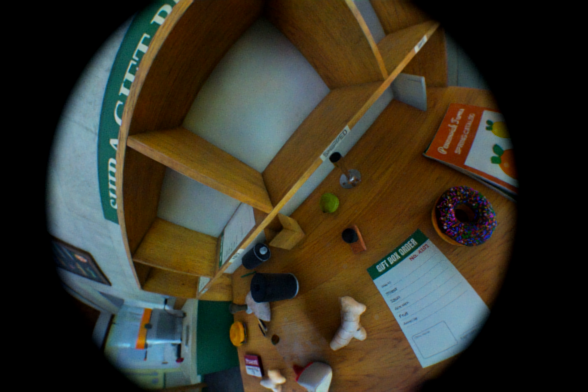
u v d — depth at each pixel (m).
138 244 0.204
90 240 0.224
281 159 0.276
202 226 0.381
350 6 0.051
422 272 0.128
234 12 0.072
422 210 0.166
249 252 0.445
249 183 0.227
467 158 0.101
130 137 0.081
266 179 0.292
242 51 0.153
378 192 0.255
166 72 0.076
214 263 0.345
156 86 0.078
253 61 0.172
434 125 0.170
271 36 0.145
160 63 0.060
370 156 0.305
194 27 0.056
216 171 0.173
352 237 0.206
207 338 0.455
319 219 0.364
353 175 0.325
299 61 0.190
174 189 0.278
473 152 0.092
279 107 0.248
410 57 0.094
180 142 0.156
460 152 0.113
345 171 0.300
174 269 0.242
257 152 0.299
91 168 0.143
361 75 0.145
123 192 0.108
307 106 0.261
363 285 0.198
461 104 0.105
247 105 0.226
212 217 0.373
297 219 0.436
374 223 0.238
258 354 0.264
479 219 0.067
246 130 0.259
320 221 0.358
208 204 0.341
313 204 0.408
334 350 0.158
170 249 0.271
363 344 0.133
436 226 0.125
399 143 0.242
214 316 0.594
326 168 0.393
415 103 0.206
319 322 0.218
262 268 0.462
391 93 0.274
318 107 0.252
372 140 0.314
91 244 0.234
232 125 0.243
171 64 0.074
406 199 0.198
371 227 0.240
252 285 0.270
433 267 0.117
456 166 0.119
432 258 0.124
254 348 0.288
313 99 0.253
